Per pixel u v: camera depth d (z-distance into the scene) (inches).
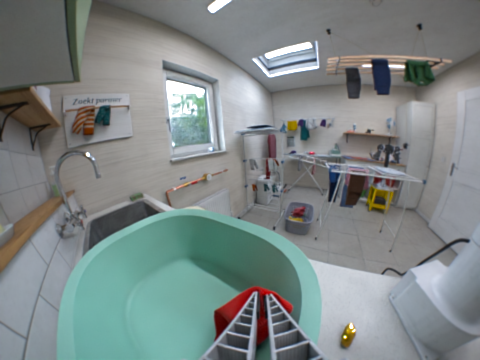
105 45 15.52
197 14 23.69
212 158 58.98
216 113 61.56
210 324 5.95
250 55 53.09
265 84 93.31
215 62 49.47
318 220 67.48
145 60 26.24
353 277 6.79
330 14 16.81
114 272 6.99
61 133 15.13
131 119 29.14
